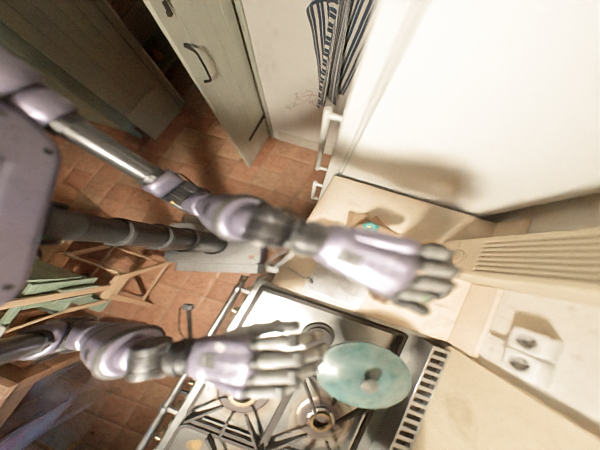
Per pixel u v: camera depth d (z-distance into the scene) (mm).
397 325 616
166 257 1263
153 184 508
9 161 317
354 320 624
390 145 487
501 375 453
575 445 308
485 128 362
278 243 313
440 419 506
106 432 1340
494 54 255
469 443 427
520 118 324
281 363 346
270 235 299
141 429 1343
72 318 605
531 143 362
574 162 373
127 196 1624
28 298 744
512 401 400
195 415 574
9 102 321
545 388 380
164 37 1748
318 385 622
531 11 211
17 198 326
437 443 484
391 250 288
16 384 739
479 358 514
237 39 916
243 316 626
